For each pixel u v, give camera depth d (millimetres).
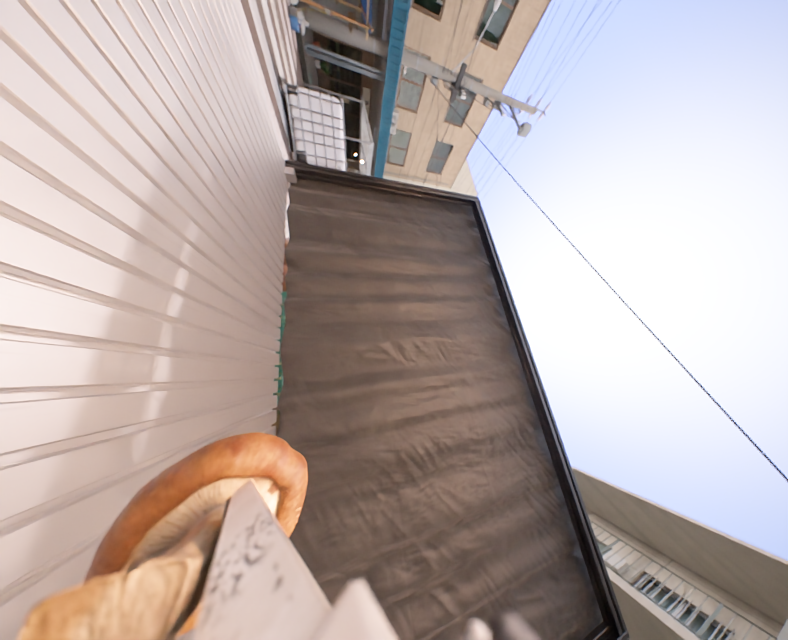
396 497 524
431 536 518
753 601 3547
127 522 50
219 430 281
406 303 720
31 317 121
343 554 443
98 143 160
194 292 250
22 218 123
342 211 782
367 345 615
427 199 921
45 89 133
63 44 144
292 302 600
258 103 496
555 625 525
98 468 147
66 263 137
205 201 281
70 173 142
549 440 671
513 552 565
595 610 569
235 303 339
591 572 569
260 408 405
